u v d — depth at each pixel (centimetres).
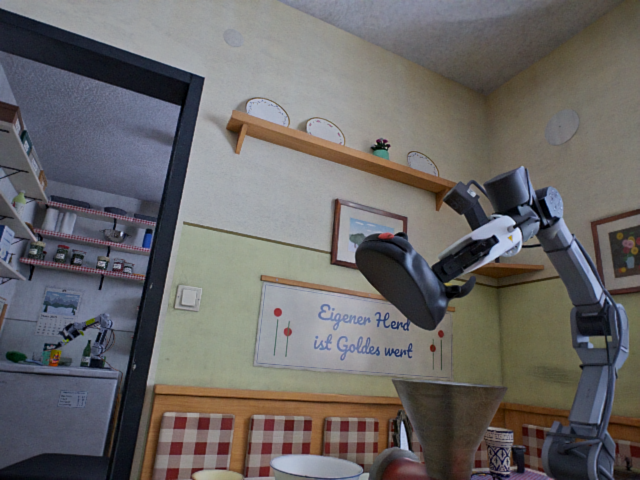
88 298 393.0
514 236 62.3
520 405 170.8
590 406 68.7
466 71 217.0
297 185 165.1
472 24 187.6
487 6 177.7
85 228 406.3
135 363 123.9
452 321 182.9
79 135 313.4
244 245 149.2
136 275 392.6
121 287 408.0
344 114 184.7
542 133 194.5
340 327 157.9
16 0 134.5
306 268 157.9
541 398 168.9
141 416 122.2
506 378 186.0
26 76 248.1
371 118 191.3
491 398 32.4
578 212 170.4
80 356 378.7
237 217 150.7
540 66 203.1
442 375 173.5
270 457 129.4
